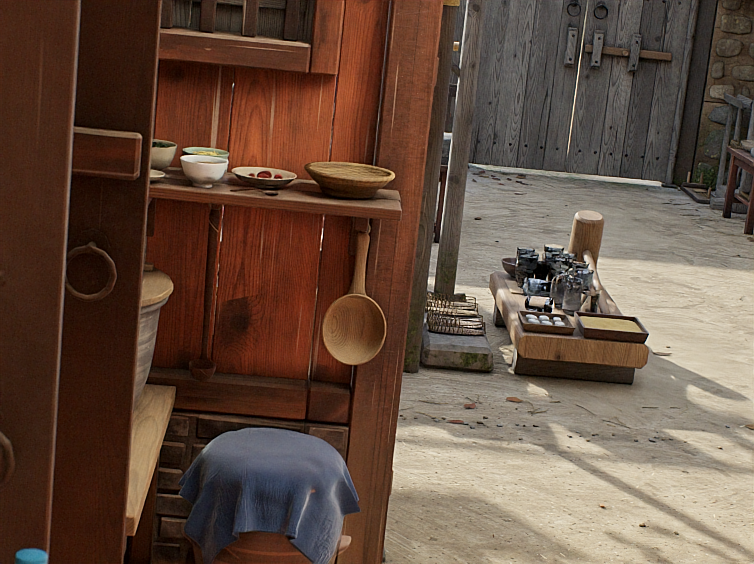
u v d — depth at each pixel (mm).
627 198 10467
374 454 3977
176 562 4012
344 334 3874
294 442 3672
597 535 4555
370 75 3819
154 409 3679
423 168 3813
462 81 6833
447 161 8289
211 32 3765
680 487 5028
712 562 4445
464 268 7856
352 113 3839
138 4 2705
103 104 2744
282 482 3519
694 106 11062
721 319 7350
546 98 10981
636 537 4571
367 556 4040
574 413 5684
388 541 4353
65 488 2906
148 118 2750
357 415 3951
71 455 2892
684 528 4680
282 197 3546
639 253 8686
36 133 1793
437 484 4829
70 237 2798
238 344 3962
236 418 3939
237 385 3927
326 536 3592
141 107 2745
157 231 3888
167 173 3694
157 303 3464
